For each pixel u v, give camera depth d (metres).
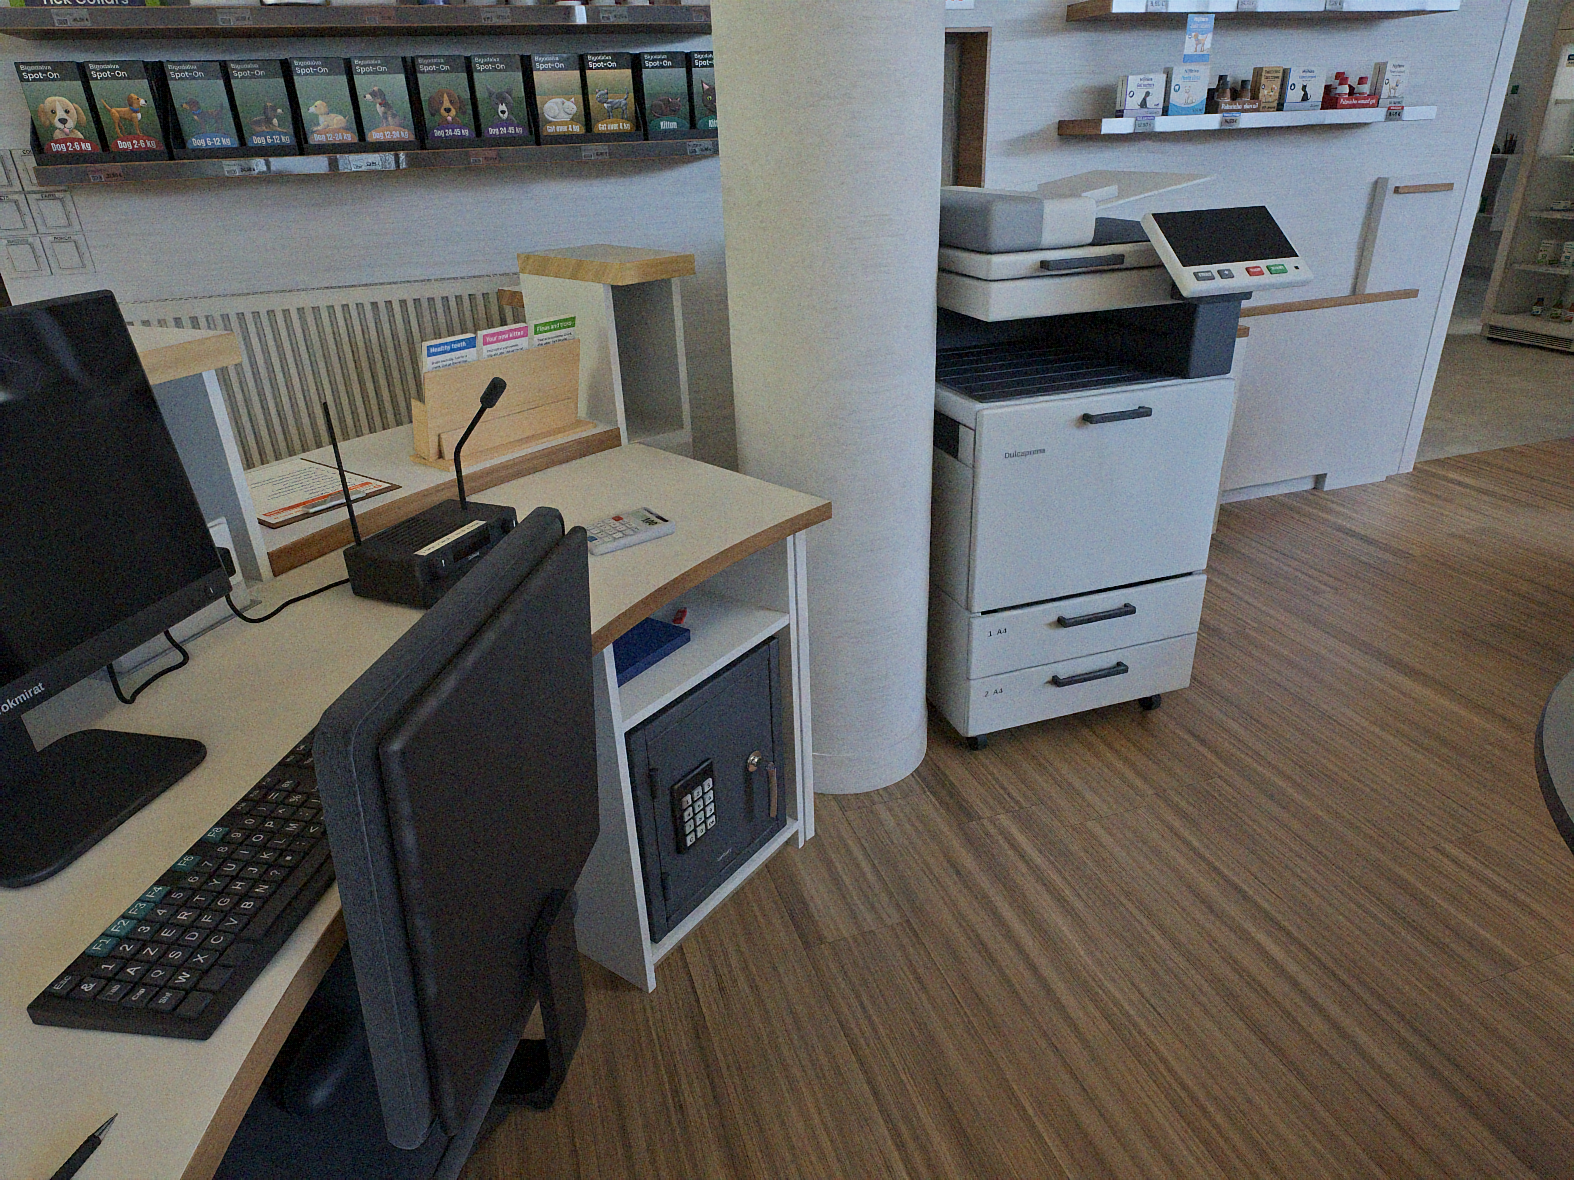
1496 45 3.235
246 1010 0.721
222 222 2.322
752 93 1.599
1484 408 4.654
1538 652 2.577
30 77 1.974
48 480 0.936
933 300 1.810
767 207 1.661
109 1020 0.698
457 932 0.772
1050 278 1.797
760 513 1.621
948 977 1.666
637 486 1.769
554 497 1.731
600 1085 1.501
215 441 1.353
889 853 1.956
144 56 2.155
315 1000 1.076
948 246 1.914
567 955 1.002
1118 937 1.734
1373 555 3.173
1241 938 1.721
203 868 0.831
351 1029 0.999
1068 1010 1.596
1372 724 2.304
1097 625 2.159
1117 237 1.905
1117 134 2.941
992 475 1.925
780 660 1.809
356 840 0.667
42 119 2.006
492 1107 1.363
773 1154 1.389
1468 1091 1.439
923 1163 1.369
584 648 1.028
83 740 1.038
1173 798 2.081
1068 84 2.833
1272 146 3.122
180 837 0.907
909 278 1.723
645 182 2.580
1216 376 2.036
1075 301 1.827
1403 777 2.118
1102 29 2.801
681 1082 1.500
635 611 1.329
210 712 1.107
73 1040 0.702
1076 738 2.296
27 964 0.770
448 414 1.765
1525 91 7.438
